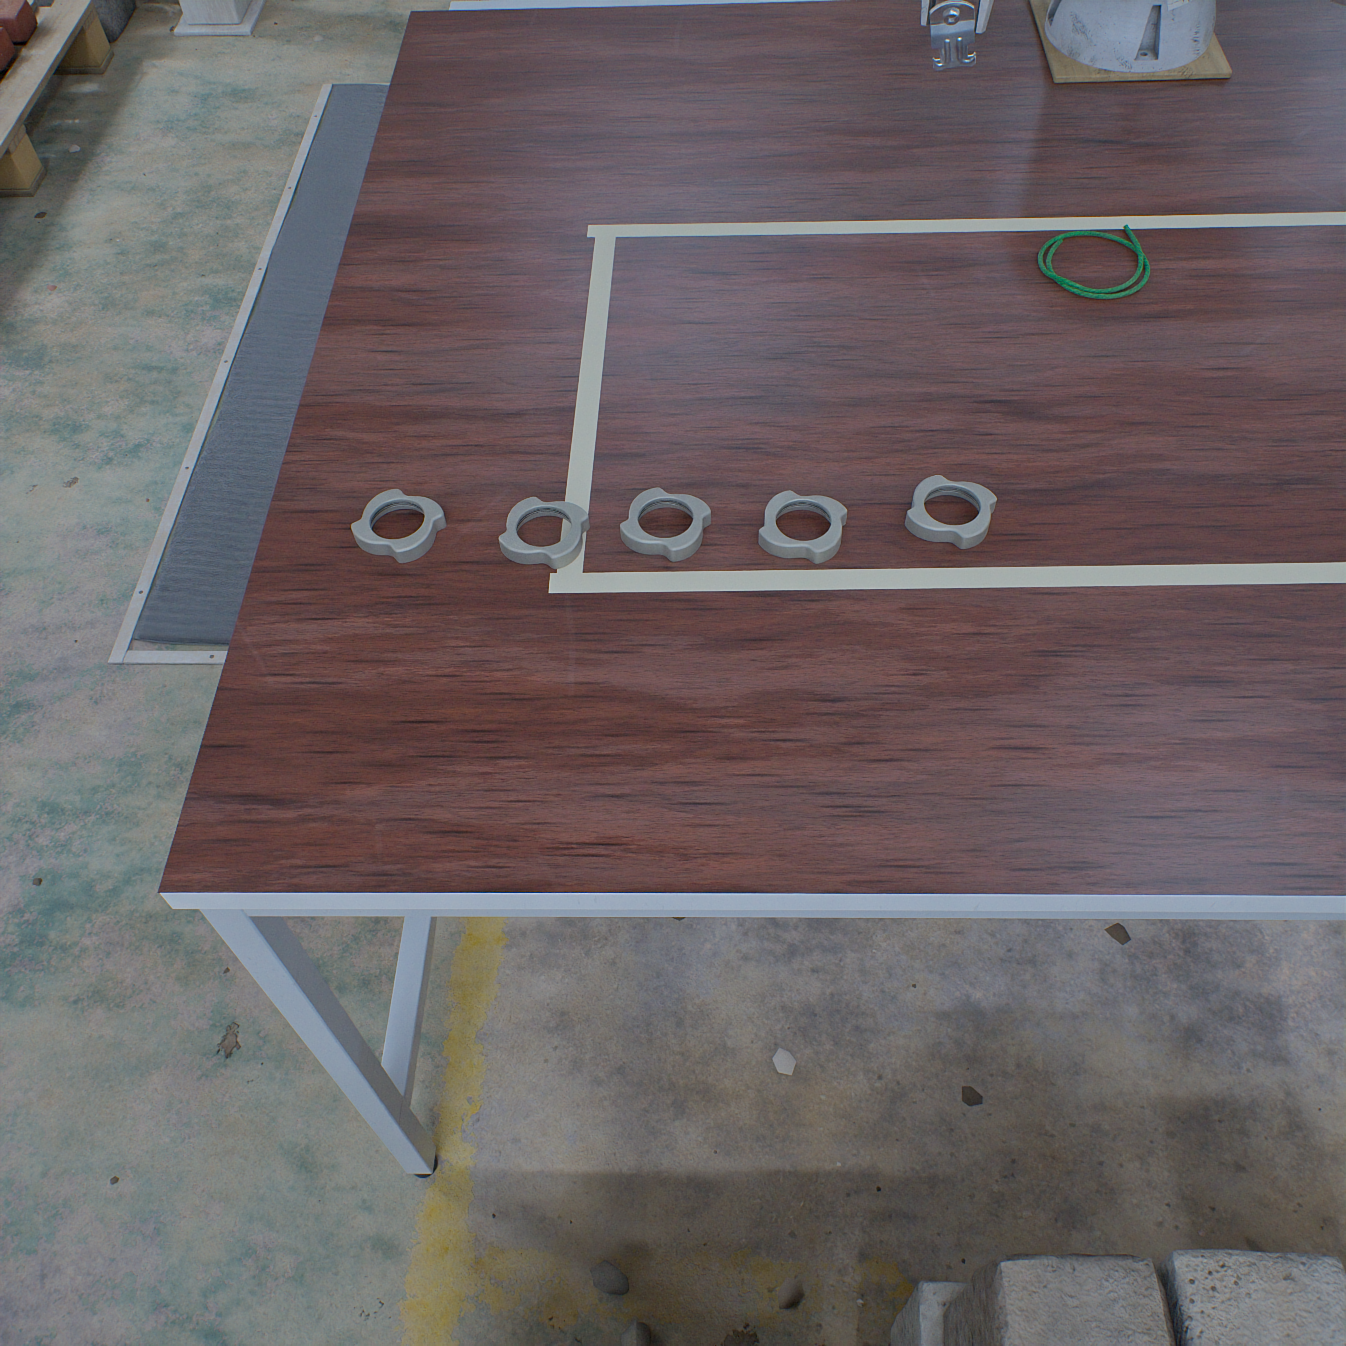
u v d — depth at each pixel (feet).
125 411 8.102
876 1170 5.154
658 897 2.922
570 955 5.761
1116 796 3.016
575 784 3.088
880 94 4.926
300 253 9.004
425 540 3.533
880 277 4.242
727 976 5.674
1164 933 5.727
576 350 4.071
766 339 4.071
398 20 11.046
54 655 6.920
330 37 10.906
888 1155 5.188
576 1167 5.202
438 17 5.413
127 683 6.787
